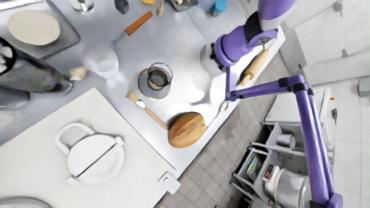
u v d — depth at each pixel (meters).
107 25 0.291
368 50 1.724
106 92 0.284
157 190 0.310
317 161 0.144
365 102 1.633
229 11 0.539
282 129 1.870
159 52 0.357
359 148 1.302
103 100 0.264
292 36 2.308
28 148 0.198
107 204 0.252
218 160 1.515
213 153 1.481
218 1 0.440
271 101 2.283
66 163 0.224
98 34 0.280
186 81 0.397
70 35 0.250
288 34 2.334
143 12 0.339
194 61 0.418
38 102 0.221
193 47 0.420
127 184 0.276
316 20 1.910
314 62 2.319
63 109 0.227
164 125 0.336
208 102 0.437
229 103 0.490
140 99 0.308
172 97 0.369
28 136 0.199
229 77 0.376
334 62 2.130
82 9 0.258
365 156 1.214
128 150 0.283
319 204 0.129
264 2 0.186
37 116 0.219
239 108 1.774
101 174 0.240
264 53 0.576
